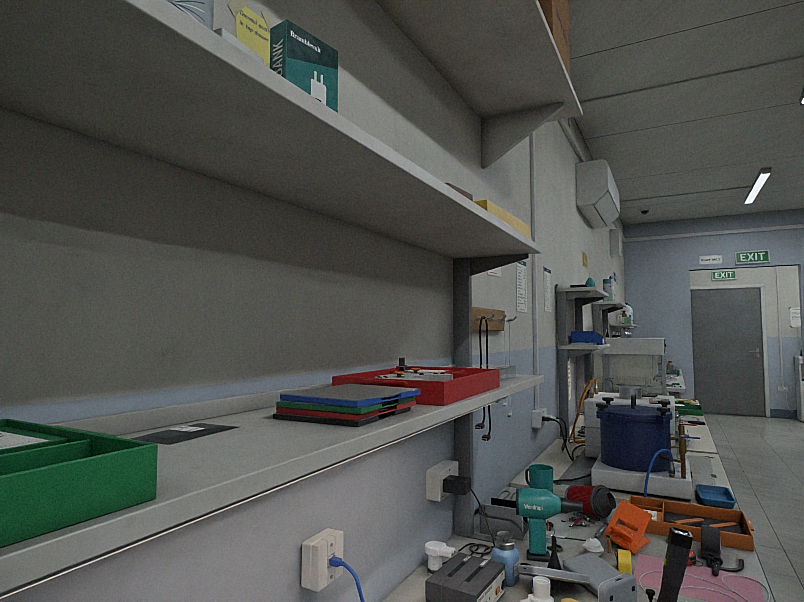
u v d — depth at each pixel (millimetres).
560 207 2854
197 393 642
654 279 6512
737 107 3216
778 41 2486
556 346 2639
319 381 864
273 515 756
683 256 6369
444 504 1311
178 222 625
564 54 1383
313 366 850
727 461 5153
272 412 686
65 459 346
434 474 1209
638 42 2495
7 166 464
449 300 1382
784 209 5885
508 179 1933
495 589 992
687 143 3828
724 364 8111
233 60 386
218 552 663
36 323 481
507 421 1826
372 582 993
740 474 4682
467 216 886
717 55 2612
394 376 859
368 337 1007
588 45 2519
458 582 962
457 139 1471
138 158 580
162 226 605
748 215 6065
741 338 8021
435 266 1306
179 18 344
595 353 3256
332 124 499
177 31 343
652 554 1224
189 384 632
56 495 277
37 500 269
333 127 502
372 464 1006
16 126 472
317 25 889
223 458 435
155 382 590
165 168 611
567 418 2586
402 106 1169
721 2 2191
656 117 3365
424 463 1214
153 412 569
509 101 1533
